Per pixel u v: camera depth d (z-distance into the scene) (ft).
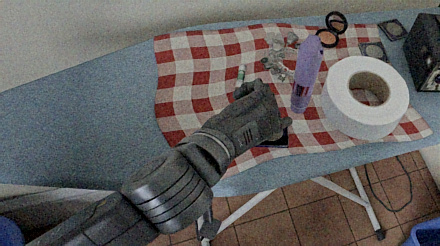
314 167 2.096
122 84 2.022
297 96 2.097
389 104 2.264
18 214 3.587
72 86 1.936
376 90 2.453
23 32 2.242
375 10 3.336
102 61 2.058
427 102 2.611
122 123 1.911
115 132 1.877
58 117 1.834
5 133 1.728
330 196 5.055
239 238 4.439
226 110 1.645
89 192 3.762
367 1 3.200
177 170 1.339
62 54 2.464
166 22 2.579
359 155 2.223
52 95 1.882
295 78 2.004
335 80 2.234
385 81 2.351
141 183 1.274
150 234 1.340
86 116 1.876
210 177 1.516
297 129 2.188
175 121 1.994
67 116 1.849
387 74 2.387
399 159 5.697
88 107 1.903
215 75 2.219
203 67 2.224
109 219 1.261
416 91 2.636
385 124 2.179
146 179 1.280
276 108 1.808
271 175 1.998
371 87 2.459
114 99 1.965
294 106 2.180
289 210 4.791
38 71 2.496
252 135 1.719
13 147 1.708
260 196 3.840
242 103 1.679
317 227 4.781
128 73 2.066
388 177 5.475
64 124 1.825
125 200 1.293
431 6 3.610
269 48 2.447
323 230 4.784
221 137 1.564
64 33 2.350
